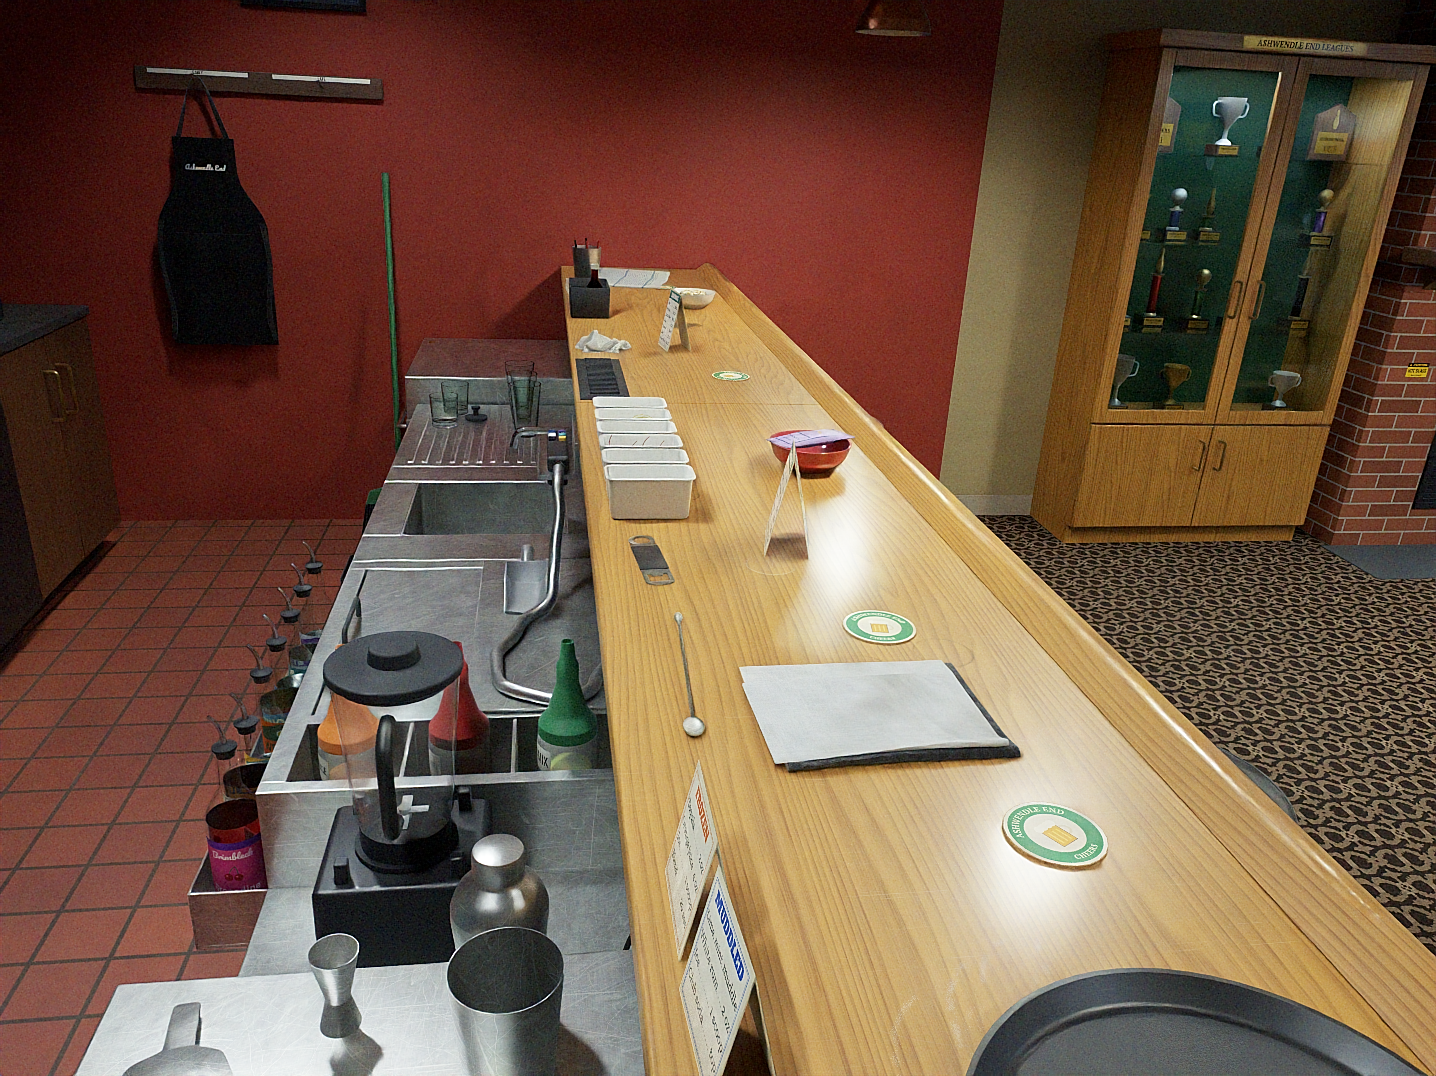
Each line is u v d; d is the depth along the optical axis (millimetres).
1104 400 4346
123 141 3837
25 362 3330
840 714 1133
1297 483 4633
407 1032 991
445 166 4023
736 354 2832
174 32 3732
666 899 868
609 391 2364
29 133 3785
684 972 775
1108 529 4640
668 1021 753
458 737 1525
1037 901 888
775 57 4046
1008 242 4449
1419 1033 764
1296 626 3955
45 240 3922
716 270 4115
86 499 3761
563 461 2111
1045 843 955
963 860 933
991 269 4482
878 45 4083
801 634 1323
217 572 3936
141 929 2262
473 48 3886
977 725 1127
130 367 4133
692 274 4165
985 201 4370
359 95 3874
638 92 4023
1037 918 869
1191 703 3381
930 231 4384
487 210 4104
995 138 4279
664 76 4015
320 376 4250
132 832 2553
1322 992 808
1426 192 4219
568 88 3983
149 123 3827
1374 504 4708
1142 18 4186
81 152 3831
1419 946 827
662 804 987
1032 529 4773
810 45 4048
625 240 4221
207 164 3848
